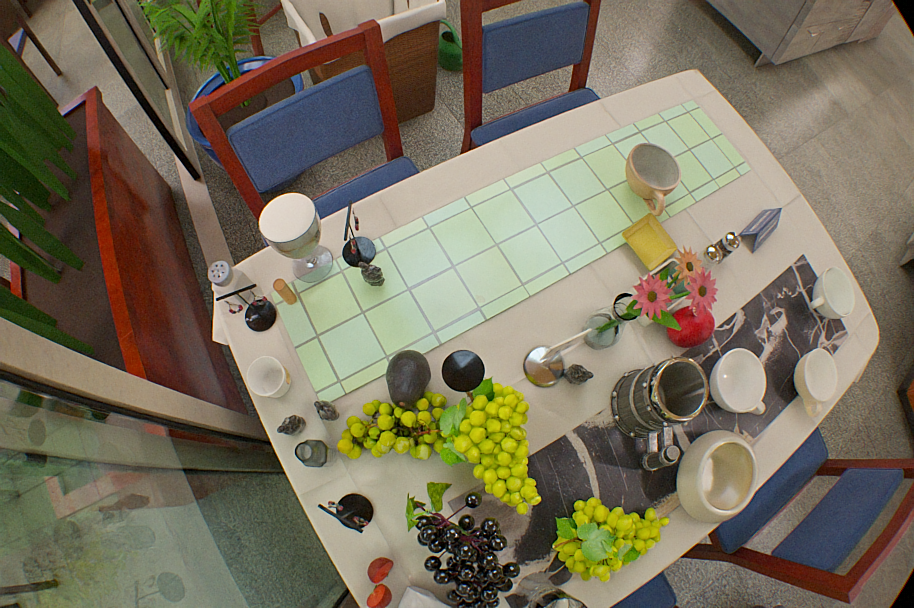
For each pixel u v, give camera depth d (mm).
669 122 929
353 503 697
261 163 1010
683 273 524
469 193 873
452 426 661
